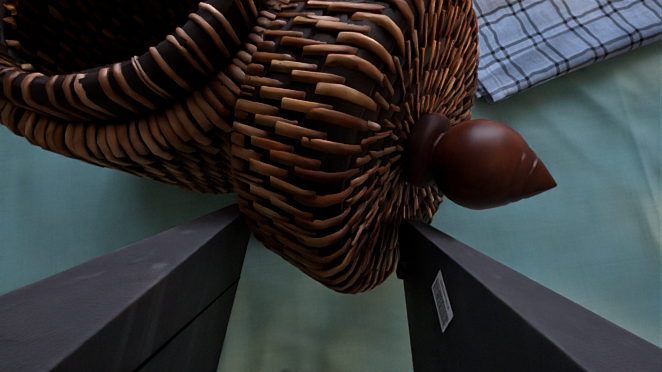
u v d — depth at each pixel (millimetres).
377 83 83
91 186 201
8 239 196
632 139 193
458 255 84
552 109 198
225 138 114
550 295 63
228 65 100
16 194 201
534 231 185
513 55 200
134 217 196
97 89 84
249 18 99
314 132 79
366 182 96
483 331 63
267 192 93
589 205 187
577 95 199
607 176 189
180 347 64
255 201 100
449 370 76
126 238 194
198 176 138
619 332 51
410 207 138
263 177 93
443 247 90
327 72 80
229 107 102
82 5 154
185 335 67
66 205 199
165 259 62
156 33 198
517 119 198
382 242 120
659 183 188
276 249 112
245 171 97
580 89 200
